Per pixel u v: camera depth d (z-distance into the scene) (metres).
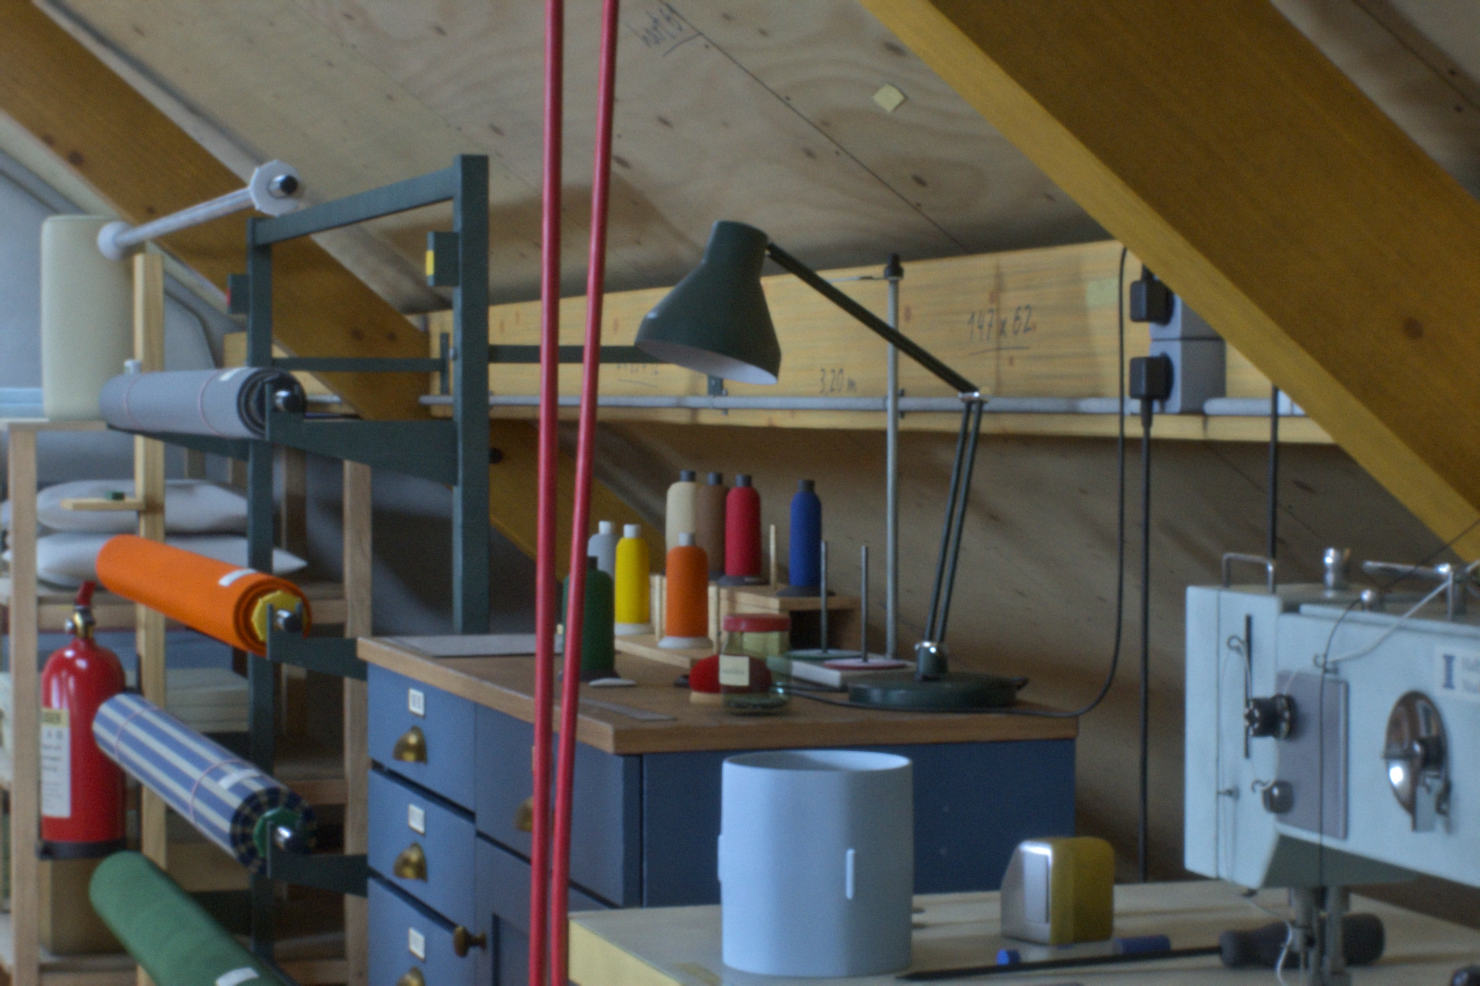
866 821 1.986
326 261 5.972
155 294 5.903
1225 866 1.780
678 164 4.147
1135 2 2.364
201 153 5.896
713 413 4.413
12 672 6.026
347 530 6.212
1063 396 3.310
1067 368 3.300
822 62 3.412
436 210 5.379
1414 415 2.444
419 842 3.806
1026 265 3.397
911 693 3.138
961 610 5.637
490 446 6.076
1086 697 5.635
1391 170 2.432
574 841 3.157
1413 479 2.486
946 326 3.610
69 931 6.179
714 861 3.026
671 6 3.567
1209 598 1.806
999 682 3.176
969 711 3.110
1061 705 5.851
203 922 4.919
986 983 1.964
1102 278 3.218
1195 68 2.380
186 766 4.743
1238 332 2.466
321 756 6.474
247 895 5.830
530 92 4.290
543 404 1.922
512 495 6.092
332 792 6.213
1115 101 2.361
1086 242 3.399
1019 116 2.382
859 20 3.221
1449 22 2.406
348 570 6.206
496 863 3.455
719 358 3.148
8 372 8.106
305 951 6.246
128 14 5.525
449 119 4.726
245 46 5.161
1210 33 2.383
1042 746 3.124
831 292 3.133
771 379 3.105
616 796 3.016
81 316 6.130
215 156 6.245
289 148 5.699
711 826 3.025
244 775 4.455
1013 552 4.960
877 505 5.282
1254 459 3.723
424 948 3.780
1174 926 2.176
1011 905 2.121
